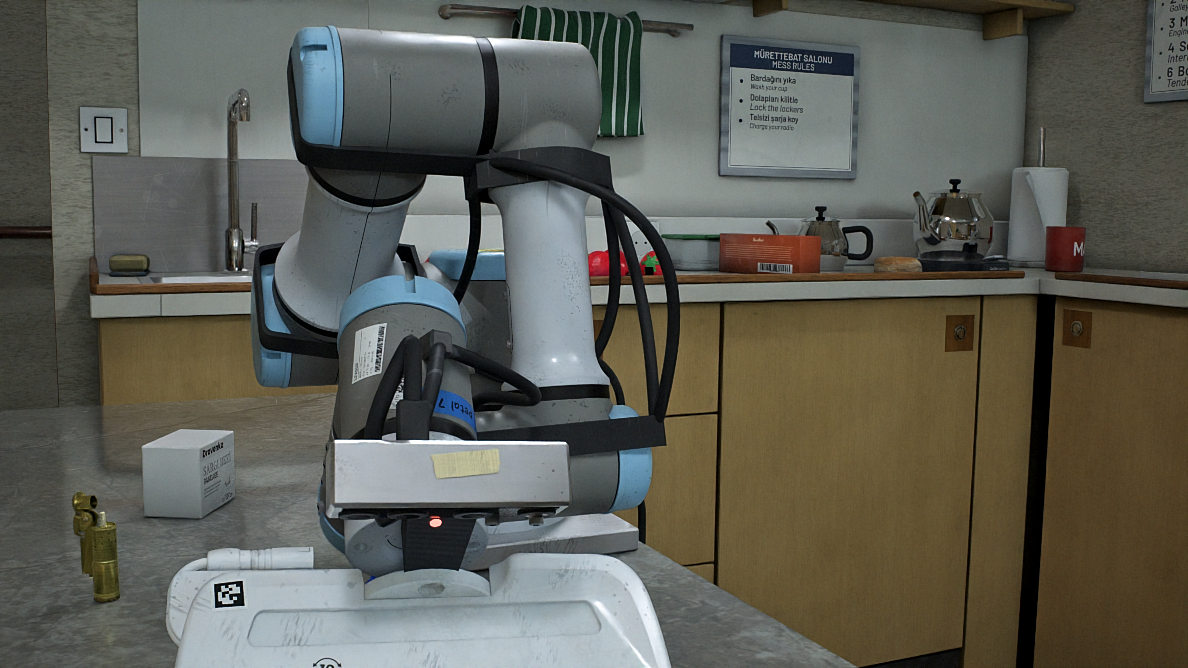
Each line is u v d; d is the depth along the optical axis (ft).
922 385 6.908
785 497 6.582
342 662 1.459
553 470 1.429
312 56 1.979
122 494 3.316
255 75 6.789
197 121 6.682
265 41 6.791
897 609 7.015
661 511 6.256
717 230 7.938
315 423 4.462
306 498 3.309
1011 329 7.155
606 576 1.613
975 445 7.146
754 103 8.154
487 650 1.520
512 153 2.131
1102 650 6.829
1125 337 6.612
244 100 5.974
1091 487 6.879
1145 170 8.204
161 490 3.063
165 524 3.011
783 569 6.630
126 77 6.512
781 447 6.534
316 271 2.443
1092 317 6.832
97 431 4.238
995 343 7.113
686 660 2.145
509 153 2.132
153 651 2.144
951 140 8.964
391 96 2.021
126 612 2.349
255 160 6.841
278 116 6.869
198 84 6.662
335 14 6.942
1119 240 8.444
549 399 2.086
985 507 7.223
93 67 6.435
